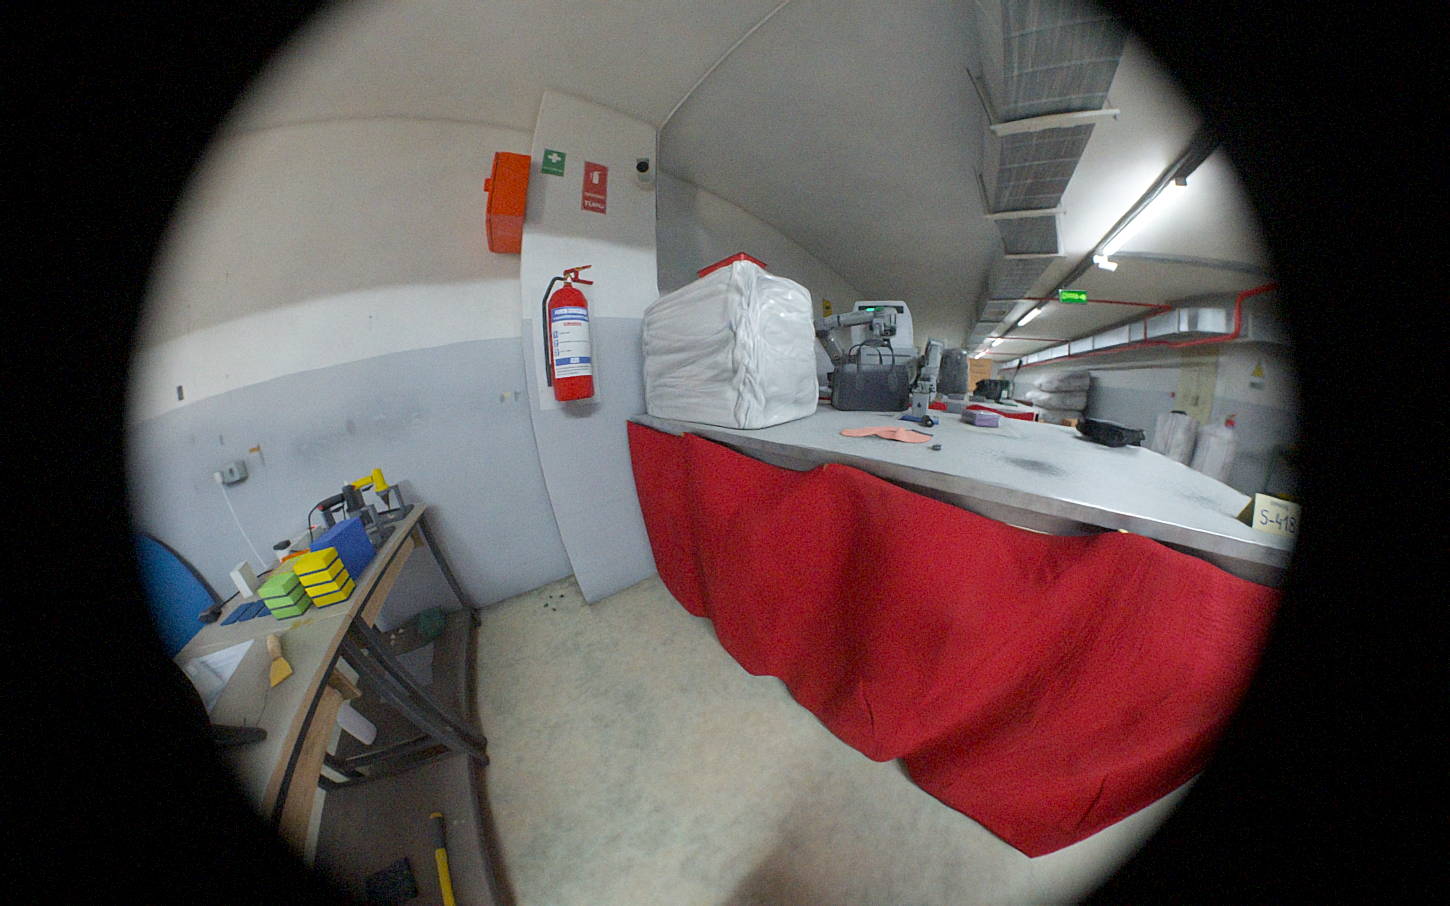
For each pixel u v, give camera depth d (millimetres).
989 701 197
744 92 643
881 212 1537
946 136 612
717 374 686
